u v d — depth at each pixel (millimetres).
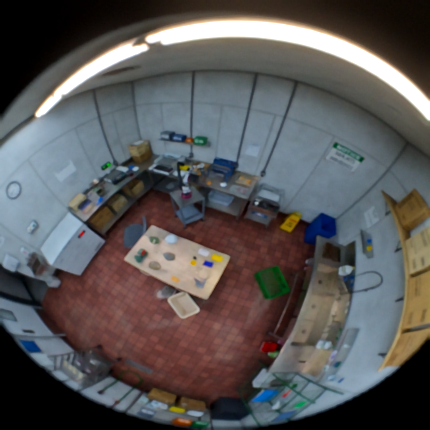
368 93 323
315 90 1045
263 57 429
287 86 1169
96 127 1723
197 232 3095
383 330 477
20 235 1001
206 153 2827
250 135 2159
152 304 2107
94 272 2253
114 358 1160
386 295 799
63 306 1552
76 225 1905
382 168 1437
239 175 2914
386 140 1032
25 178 890
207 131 2355
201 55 489
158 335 1746
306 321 1597
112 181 2506
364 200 2005
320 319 1378
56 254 1512
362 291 1230
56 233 1732
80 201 2082
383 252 1201
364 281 1304
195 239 2992
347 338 775
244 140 2286
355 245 1874
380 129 966
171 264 1777
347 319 1130
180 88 1626
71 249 1819
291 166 2366
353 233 2069
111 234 2833
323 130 1553
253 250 2951
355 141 1405
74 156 1681
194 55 481
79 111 1145
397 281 751
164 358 1438
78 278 2077
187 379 1147
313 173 2277
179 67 936
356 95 534
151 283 2347
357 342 660
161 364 1329
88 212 2105
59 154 1356
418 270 426
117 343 1439
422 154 507
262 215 3191
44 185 1335
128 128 2434
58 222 1883
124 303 2015
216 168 2644
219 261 1865
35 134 665
